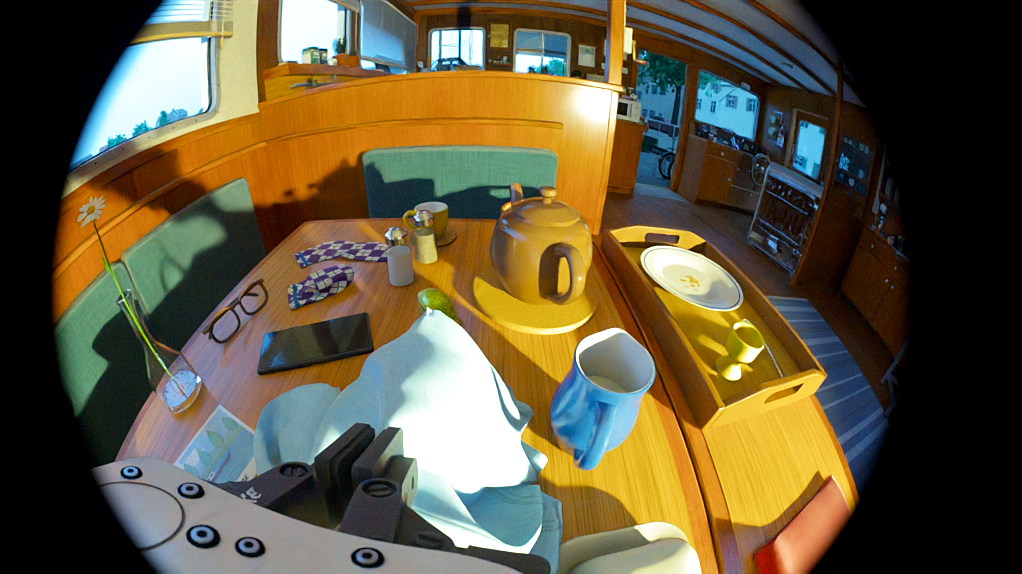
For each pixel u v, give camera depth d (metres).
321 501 0.068
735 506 0.172
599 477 0.225
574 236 0.347
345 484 0.080
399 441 0.108
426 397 0.149
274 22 0.831
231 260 0.864
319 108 1.001
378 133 1.037
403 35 2.497
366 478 0.075
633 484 0.215
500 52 3.079
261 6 0.695
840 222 1.476
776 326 0.346
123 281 0.404
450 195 1.088
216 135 0.770
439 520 0.108
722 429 0.246
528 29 2.902
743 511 0.165
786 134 2.585
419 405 0.140
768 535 0.133
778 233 2.146
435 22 2.874
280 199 1.181
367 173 1.050
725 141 3.256
